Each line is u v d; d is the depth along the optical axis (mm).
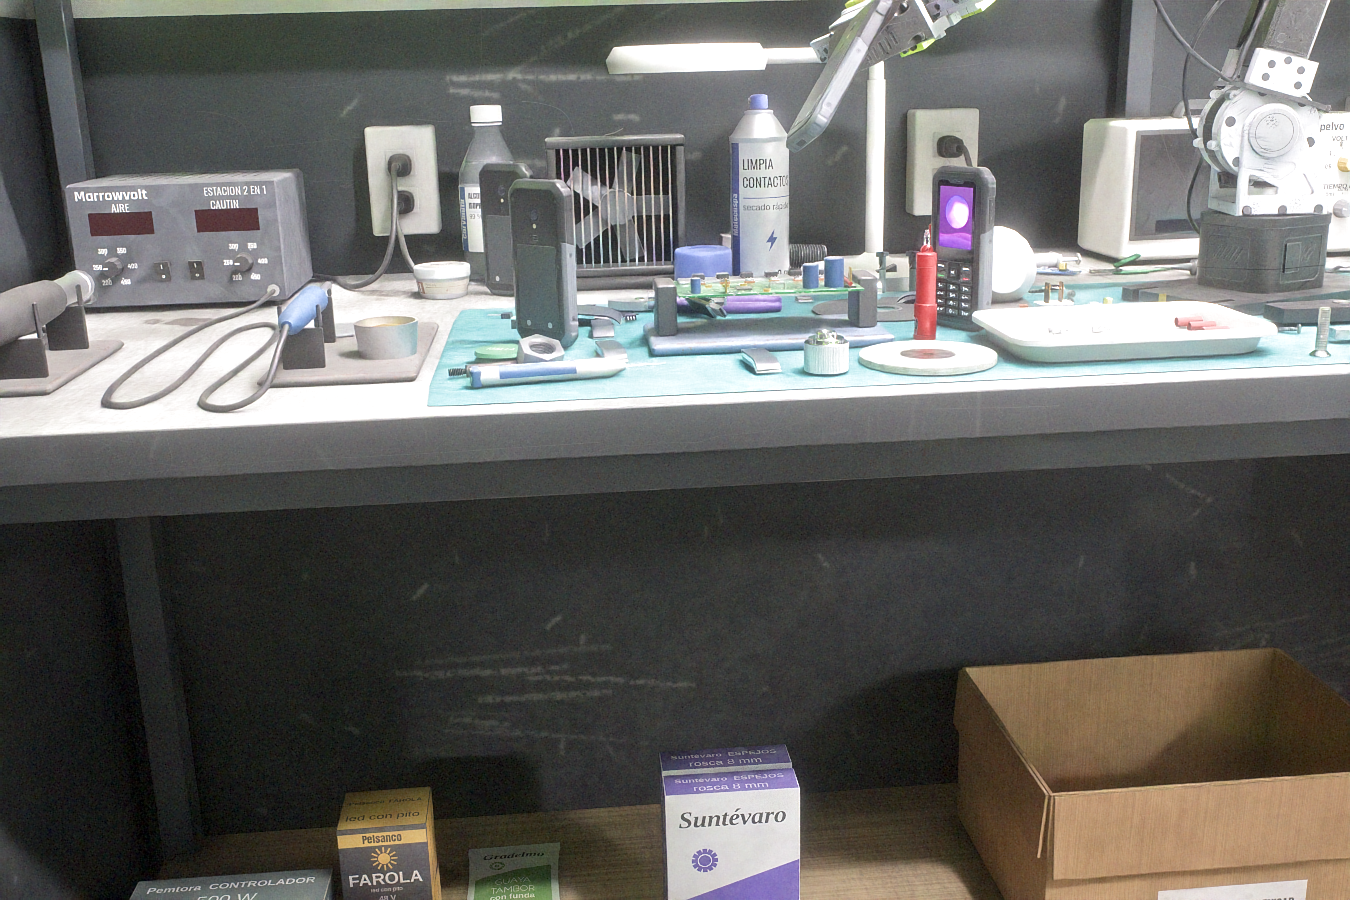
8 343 978
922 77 1537
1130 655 1760
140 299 1307
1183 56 1557
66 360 1049
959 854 1589
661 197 1356
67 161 1438
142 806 1687
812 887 1533
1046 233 1599
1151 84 1520
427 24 1475
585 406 889
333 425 873
